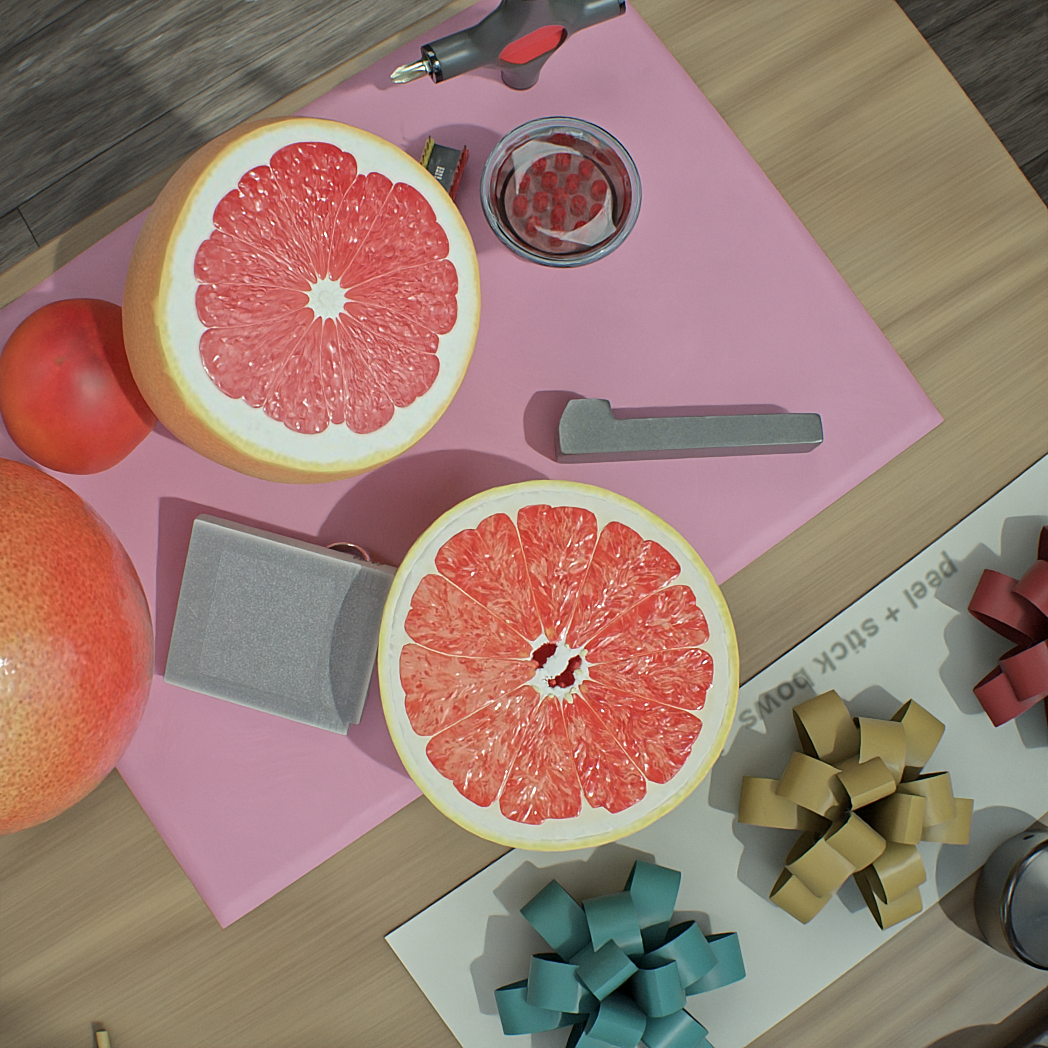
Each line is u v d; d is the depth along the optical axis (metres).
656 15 0.513
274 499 0.485
